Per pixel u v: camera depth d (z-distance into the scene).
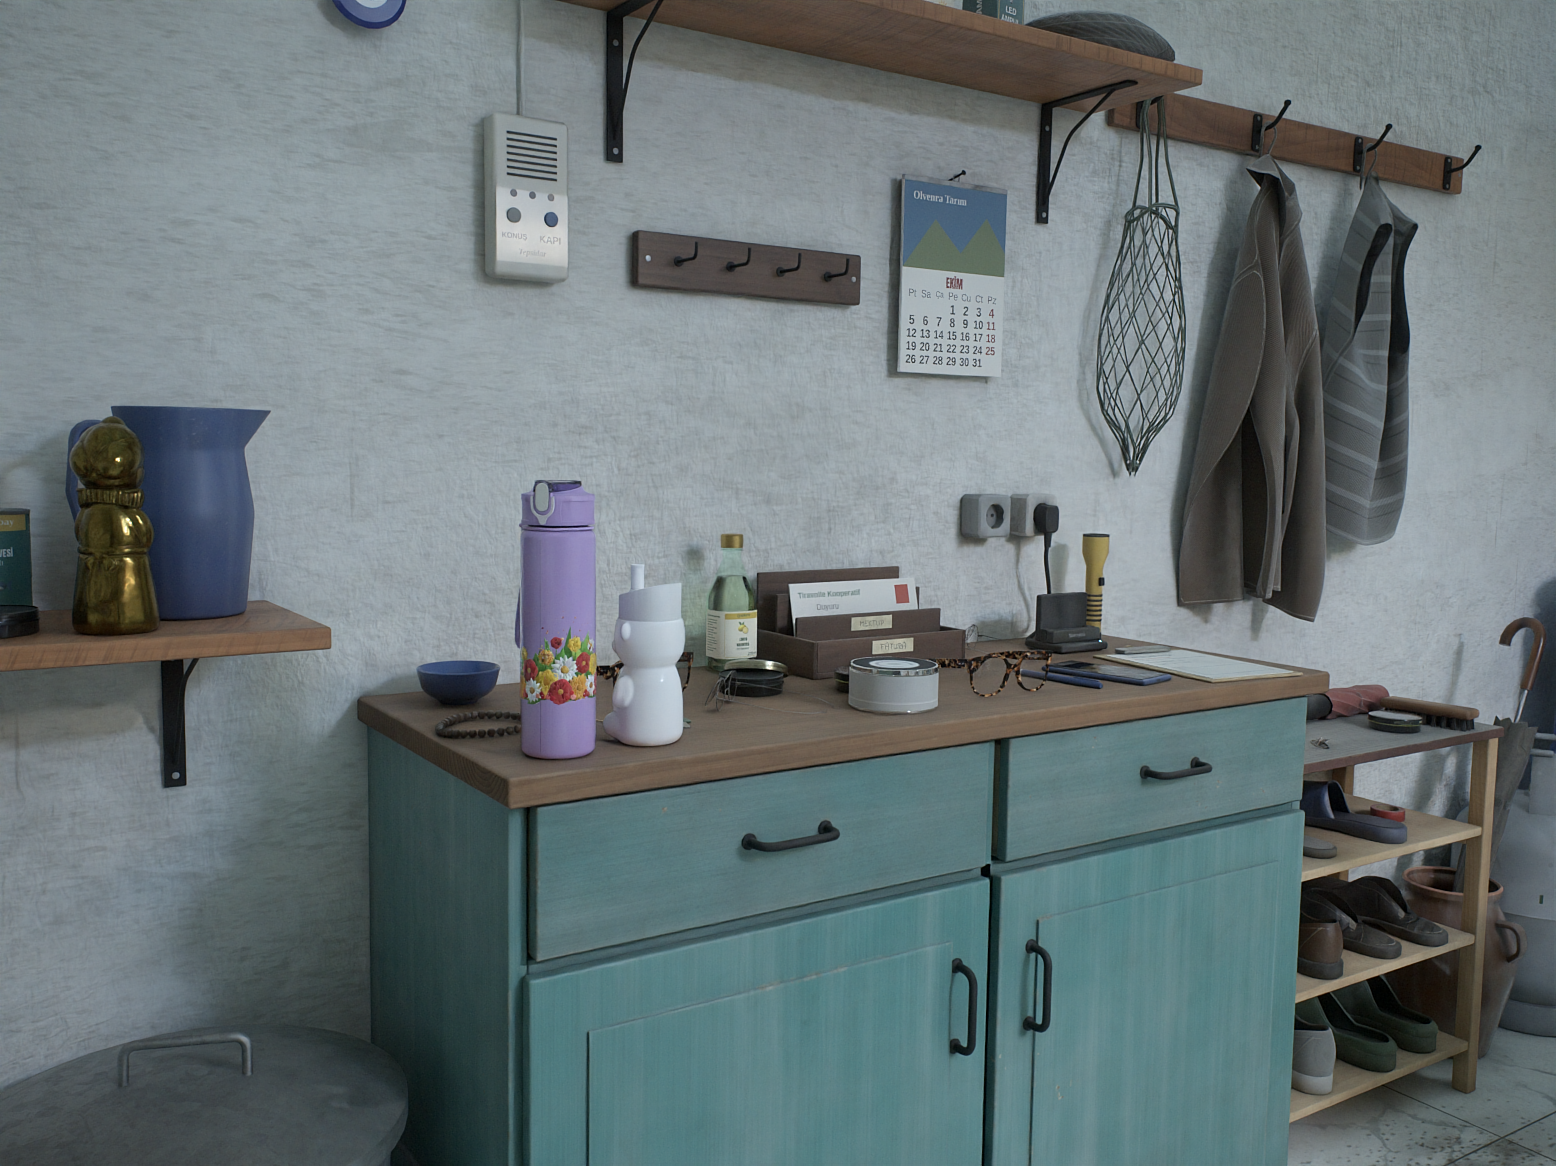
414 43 1.575
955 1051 1.570
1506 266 2.889
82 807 1.455
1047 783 1.625
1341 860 2.230
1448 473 2.842
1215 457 2.311
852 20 1.716
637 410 1.778
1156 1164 1.797
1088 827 1.672
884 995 1.506
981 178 2.067
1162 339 2.288
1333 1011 2.475
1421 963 2.614
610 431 1.759
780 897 1.420
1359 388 2.457
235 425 1.364
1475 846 2.463
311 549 1.563
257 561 1.531
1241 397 2.293
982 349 2.068
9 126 1.362
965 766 1.549
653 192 1.762
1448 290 2.781
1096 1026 1.707
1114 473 2.290
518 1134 1.296
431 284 1.611
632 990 1.329
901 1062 1.529
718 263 1.802
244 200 1.488
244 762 1.543
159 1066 1.338
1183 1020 1.801
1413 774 2.874
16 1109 1.281
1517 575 3.030
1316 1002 2.434
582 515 1.282
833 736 1.427
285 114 1.504
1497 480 2.948
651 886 1.331
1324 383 2.484
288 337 1.527
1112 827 1.697
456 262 1.626
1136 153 2.246
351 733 1.608
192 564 1.341
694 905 1.361
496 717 1.477
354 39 1.537
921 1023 1.541
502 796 1.235
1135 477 2.319
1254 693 1.810
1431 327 2.760
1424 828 2.432
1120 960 1.720
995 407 2.127
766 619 1.886
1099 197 2.209
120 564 1.241
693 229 1.800
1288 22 2.427
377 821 1.593
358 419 1.579
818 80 1.886
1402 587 2.789
